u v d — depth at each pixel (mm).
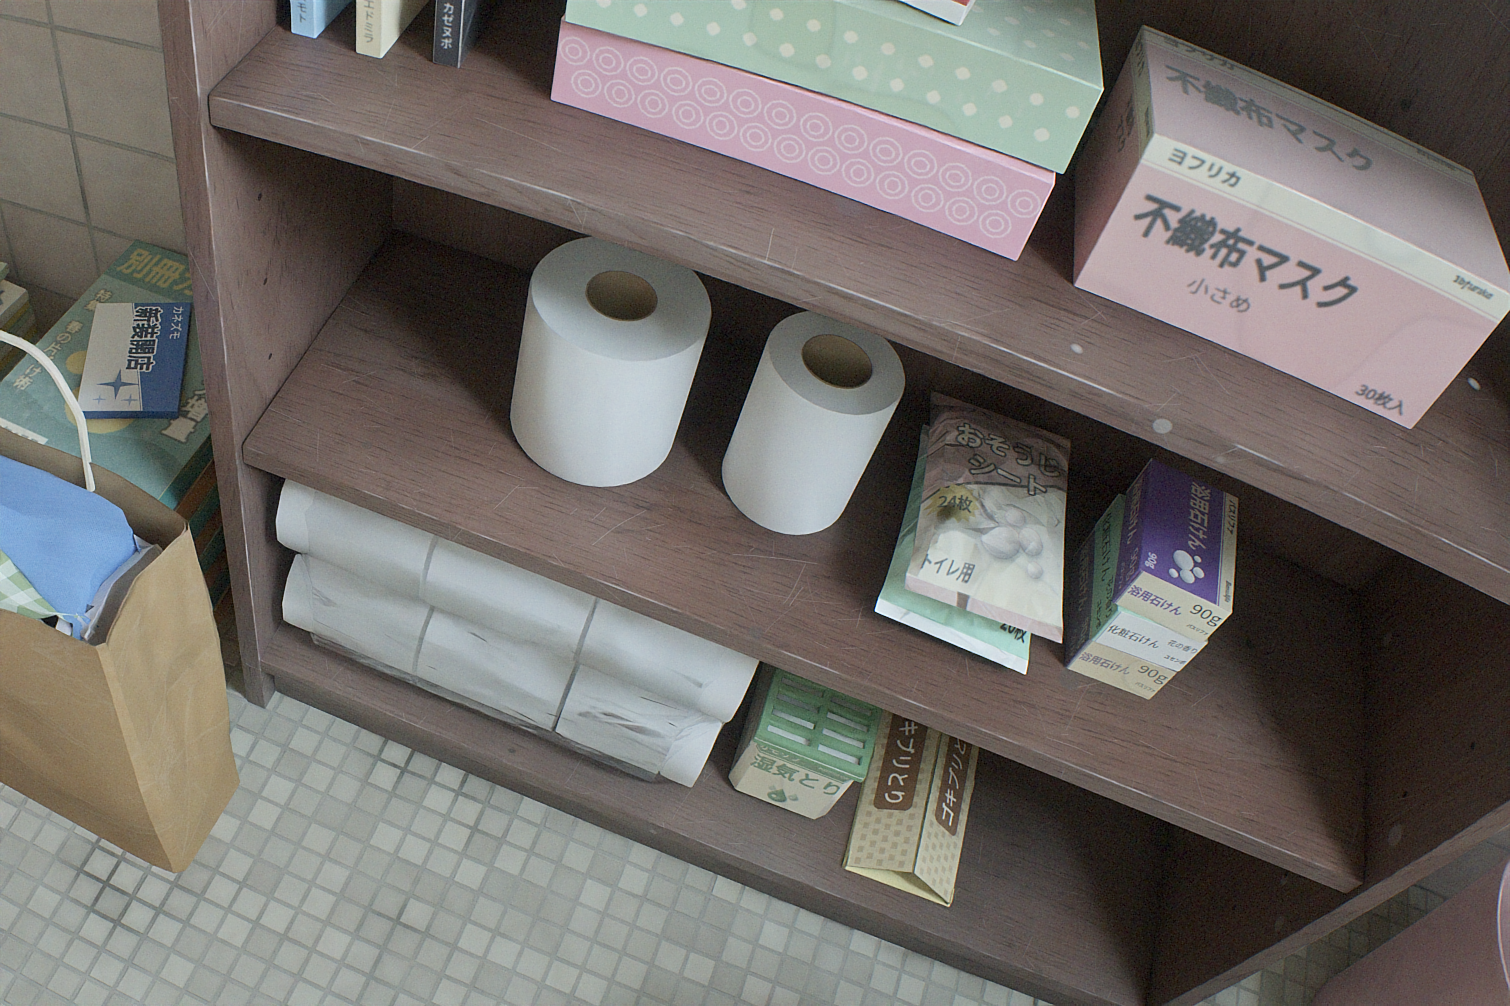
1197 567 599
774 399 673
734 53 496
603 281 715
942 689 675
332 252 808
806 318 689
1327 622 693
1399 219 400
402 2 581
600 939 946
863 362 677
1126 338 475
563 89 554
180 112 575
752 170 534
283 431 790
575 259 717
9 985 927
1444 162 429
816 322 687
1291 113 440
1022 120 456
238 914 963
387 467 772
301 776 1032
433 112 557
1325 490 431
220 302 675
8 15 947
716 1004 911
